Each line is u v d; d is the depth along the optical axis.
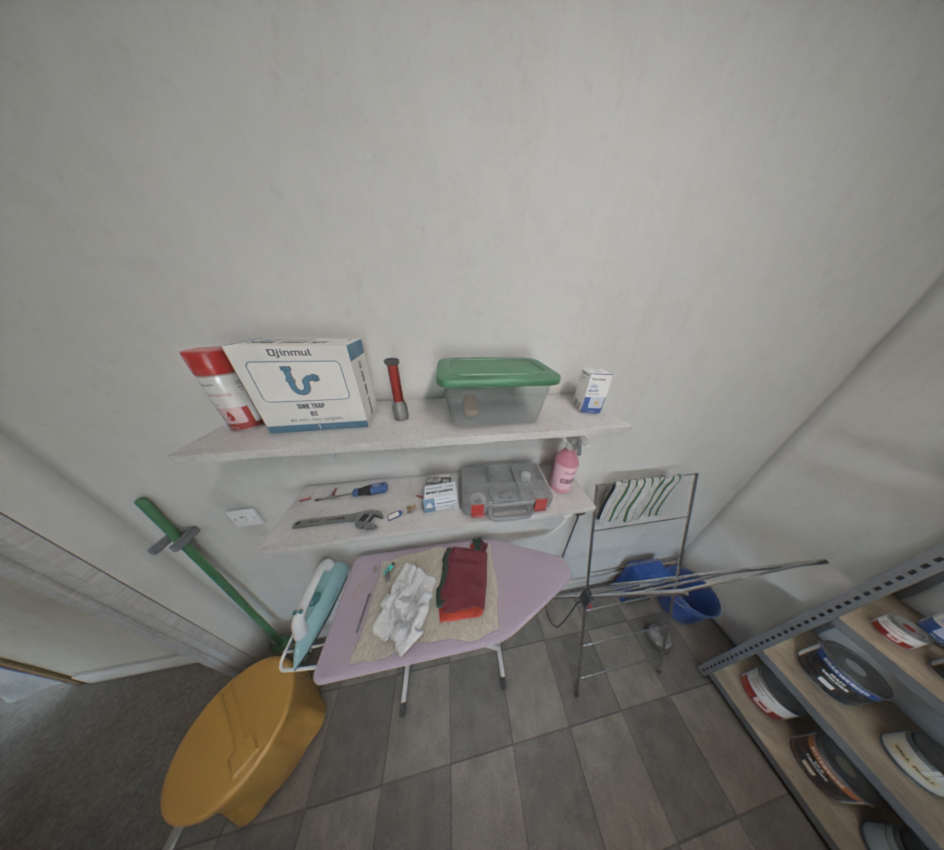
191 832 0.802
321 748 0.961
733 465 1.097
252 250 0.416
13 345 0.427
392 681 1.137
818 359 0.817
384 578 0.847
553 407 0.604
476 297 0.520
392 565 0.881
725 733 1.031
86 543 0.603
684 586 1.499
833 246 0.604
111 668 1.072
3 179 0.331
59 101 0.307
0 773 0.887
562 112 0.392
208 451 0.385
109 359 0.463
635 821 0.847
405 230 0.438
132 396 0.505
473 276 0.497
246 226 0.398
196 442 0.407
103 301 0.417
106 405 0.505
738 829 0.840
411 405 0.583
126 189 0.355
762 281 0.621
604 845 0.807
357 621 0.732
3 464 0.496
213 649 0.902
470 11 0.325
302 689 0.955
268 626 1.007
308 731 0.947
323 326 0.498
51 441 0.524
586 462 0.895
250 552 0.833
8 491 0.501
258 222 0.398
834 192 0.535
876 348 0.836
